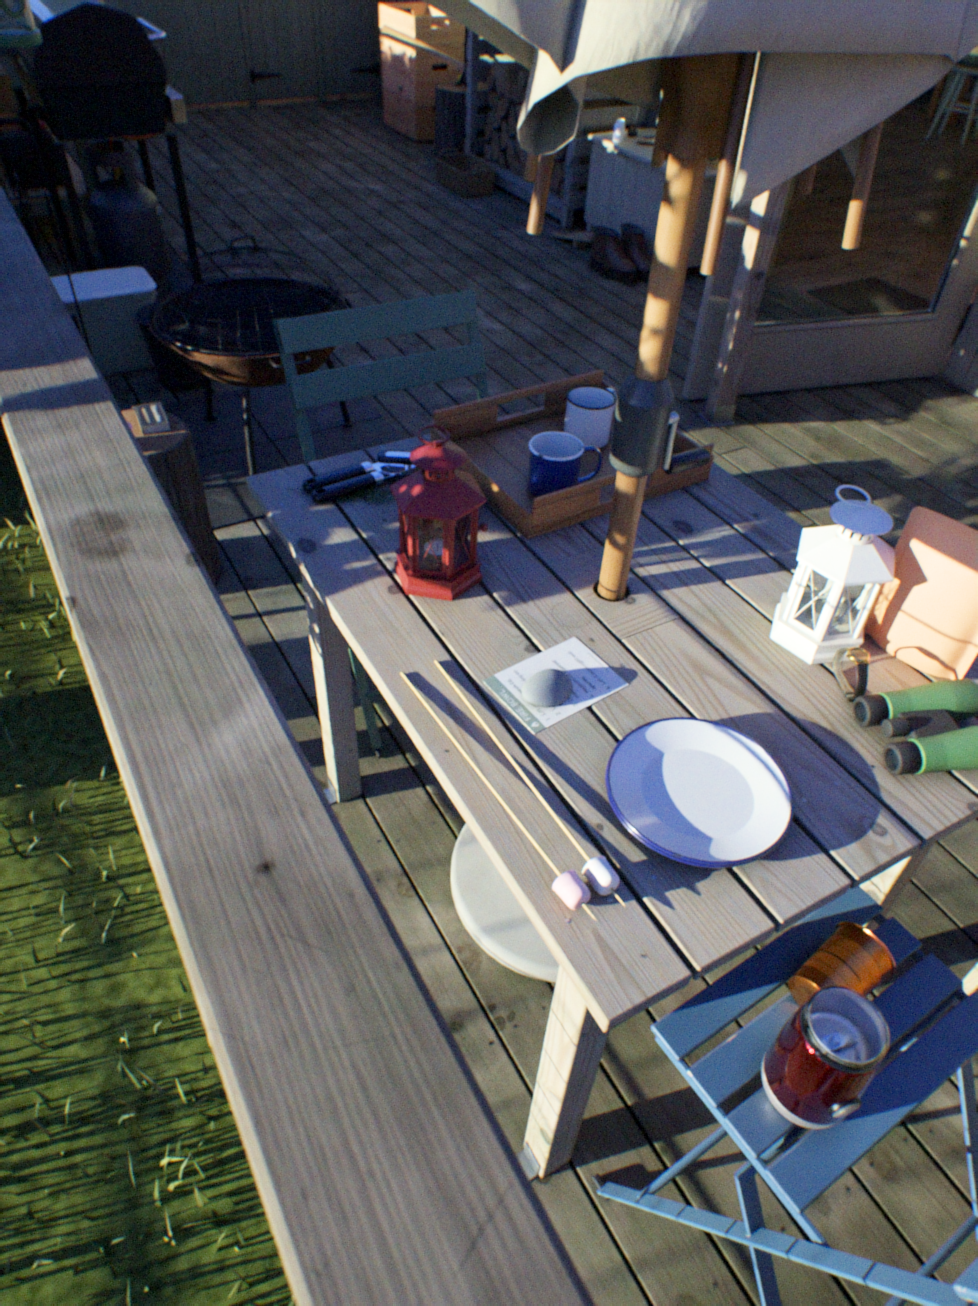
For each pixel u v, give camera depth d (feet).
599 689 3.514
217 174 16.560
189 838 1.491
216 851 1.474
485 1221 1.097
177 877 1.435
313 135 18.930
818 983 3.243
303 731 6.472
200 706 1.714
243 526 8.326
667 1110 4.638
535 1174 4.379
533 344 11.594
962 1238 3.855
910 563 3.515
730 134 2.270
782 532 4.383
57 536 2.097
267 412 9.916
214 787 1.572
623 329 12.074
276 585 7.701
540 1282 1.054
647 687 3.537
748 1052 3.261
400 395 10.396
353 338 5.468
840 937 3.387
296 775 1.599
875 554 3.415
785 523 4.443
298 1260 1.060
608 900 2.815
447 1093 1.206
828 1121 2.974
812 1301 4.056
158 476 6.715
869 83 2.345
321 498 4.361
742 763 3.208
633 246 13.432
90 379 2.686
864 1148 3.036
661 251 2.942
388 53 18.603
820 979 3.253
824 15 1.946
